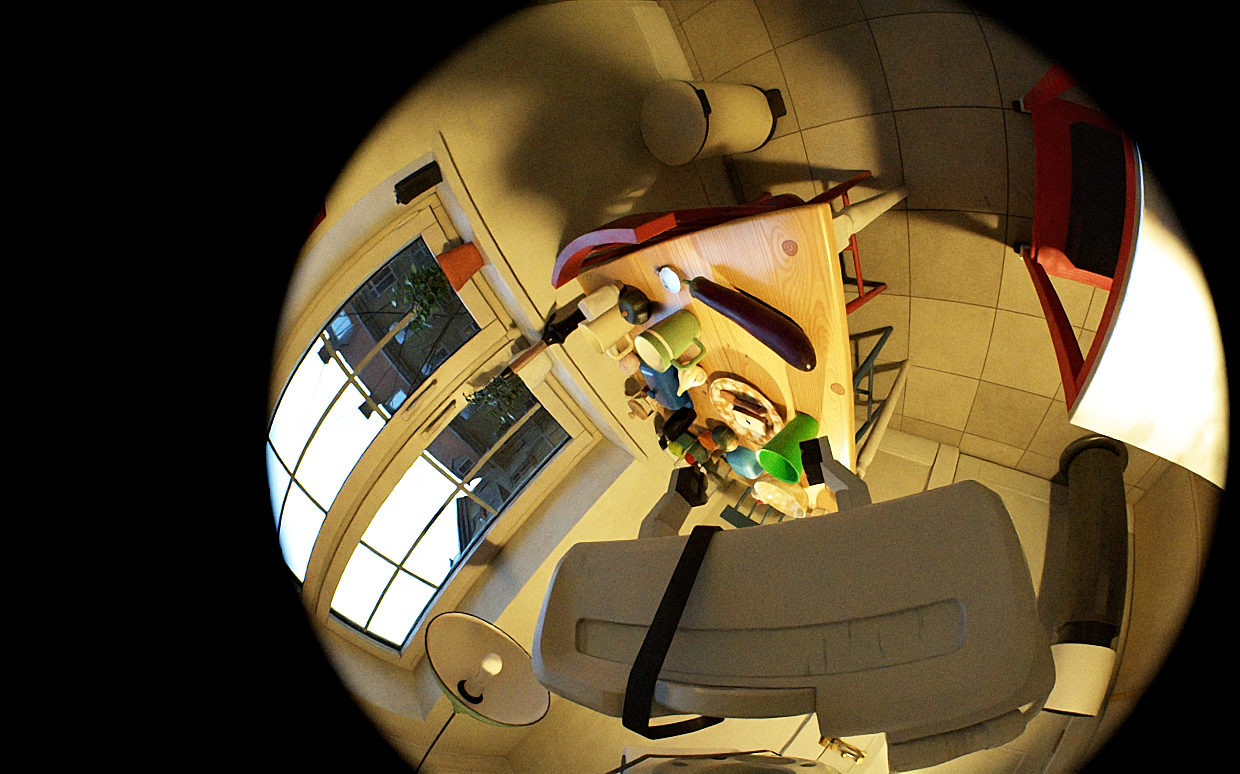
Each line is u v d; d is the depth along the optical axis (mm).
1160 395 109
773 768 63
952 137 432
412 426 555
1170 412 103
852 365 1262
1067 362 231
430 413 598
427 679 468
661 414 973
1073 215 267
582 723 762
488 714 271
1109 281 297
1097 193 181
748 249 317
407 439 546
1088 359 179
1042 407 773
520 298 546
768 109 591
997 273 623
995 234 552
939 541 77
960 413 1055
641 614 93
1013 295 630
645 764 70
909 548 79
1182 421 90
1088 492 600
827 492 656
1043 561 727
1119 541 421
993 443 1028
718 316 441
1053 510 825
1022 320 657
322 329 244
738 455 738
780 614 80
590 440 1072
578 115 454
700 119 477
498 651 433
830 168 695
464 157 311
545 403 894
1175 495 334
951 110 375
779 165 769
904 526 85
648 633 78
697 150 558
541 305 611
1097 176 159
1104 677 224
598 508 906
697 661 78
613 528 973
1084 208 220
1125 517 453
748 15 346
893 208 688
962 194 534
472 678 305
